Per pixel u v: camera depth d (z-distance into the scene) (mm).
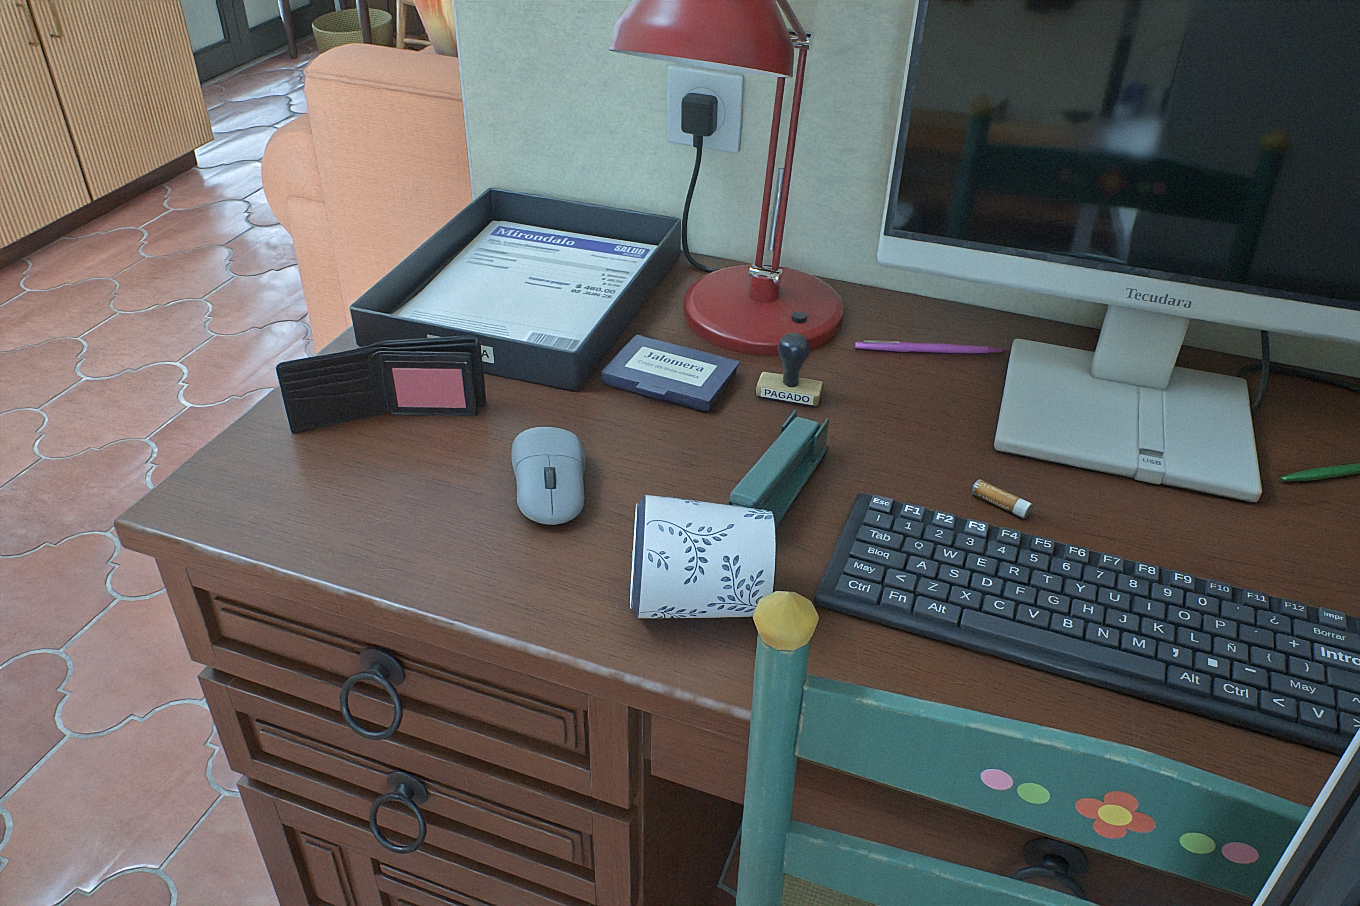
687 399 1022
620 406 1031
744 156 1203
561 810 920
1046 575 831
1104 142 915
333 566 851
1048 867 723
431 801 990
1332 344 1093
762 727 606
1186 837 550
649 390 1026
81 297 2676
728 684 763
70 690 1704
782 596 556
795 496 920
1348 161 865
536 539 880
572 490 890
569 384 1044
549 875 988
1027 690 764
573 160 1282
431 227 1823
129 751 1614
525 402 1033
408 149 1749
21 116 2670
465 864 1041
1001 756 565
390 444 977
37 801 1544
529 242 1277
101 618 1826
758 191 1221
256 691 1000
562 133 1268
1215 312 956
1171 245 938
